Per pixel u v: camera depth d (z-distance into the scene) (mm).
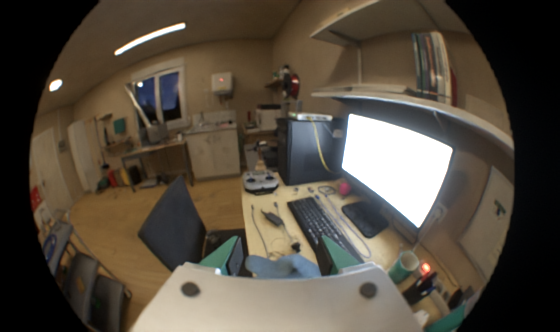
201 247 705
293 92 964
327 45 825
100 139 1792
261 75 2323
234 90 2341
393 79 453
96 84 1194
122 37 588
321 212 608
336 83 882
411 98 251
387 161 442
